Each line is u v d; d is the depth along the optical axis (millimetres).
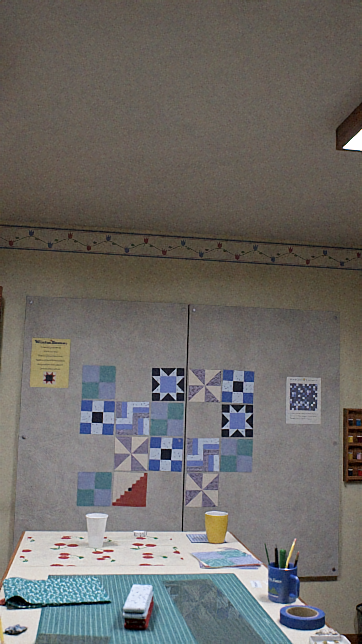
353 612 3706
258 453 3683
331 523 3702
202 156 2584
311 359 3794
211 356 3704
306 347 3798
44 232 3679
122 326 3645
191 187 2975
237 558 2140
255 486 3659
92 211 3418
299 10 1578
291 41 1721
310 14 1593
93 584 1785
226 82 1963
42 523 3459
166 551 2237
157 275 3752
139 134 2382
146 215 3465
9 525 3472
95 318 3627
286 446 3712
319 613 1552
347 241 3894
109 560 2091
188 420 3643
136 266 3739
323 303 3889
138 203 3251
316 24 1636
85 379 3579
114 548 2257
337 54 1778
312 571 3654
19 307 3611
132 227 3724
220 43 1743
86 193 3110
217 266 3813
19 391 3560
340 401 3836
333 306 3897
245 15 1608
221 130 2323
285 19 1619
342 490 3777
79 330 3606
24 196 3184
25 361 3542
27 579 1790
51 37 1735
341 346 3876
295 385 3761
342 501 3770
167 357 3665
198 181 2889
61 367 3567
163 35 1712
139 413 3603
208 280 3795
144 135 2390
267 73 1899
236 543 2395
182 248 3792
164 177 2849
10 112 2218
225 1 1552
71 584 1777
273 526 3649
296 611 1596
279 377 3752
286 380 3755
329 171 2706
